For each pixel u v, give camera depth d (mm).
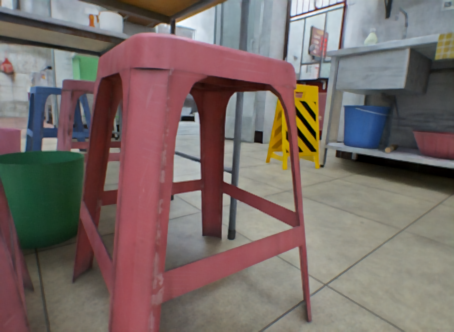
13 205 624
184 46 297
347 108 1789
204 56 313
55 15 2393
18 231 643
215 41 3609
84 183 494
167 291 301
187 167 1665
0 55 4884
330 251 728
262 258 392
